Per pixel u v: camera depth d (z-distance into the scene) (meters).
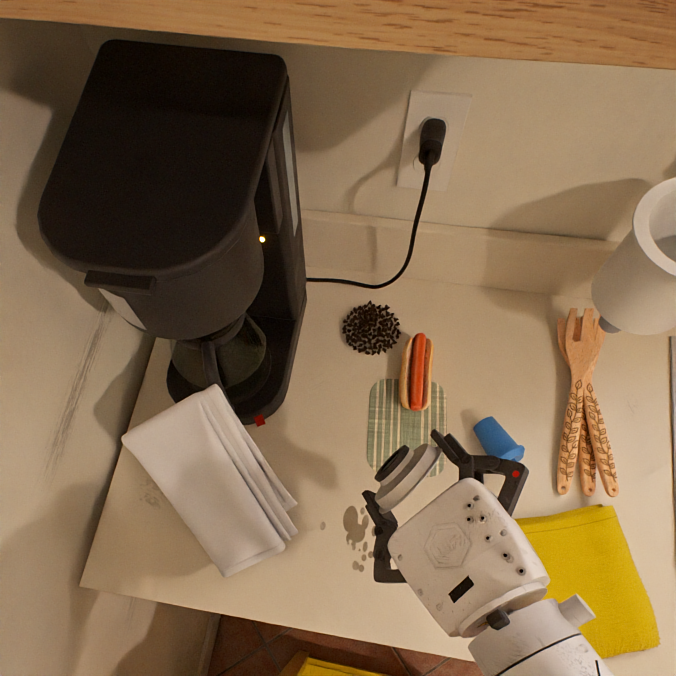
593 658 0.286
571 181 0.571
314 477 0.664
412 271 0.735
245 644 1.468
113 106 0.413
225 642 1.472
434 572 0.355
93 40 0.518
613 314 0.548
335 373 0.709
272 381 0.665
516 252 0.663
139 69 0.424
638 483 0.642
